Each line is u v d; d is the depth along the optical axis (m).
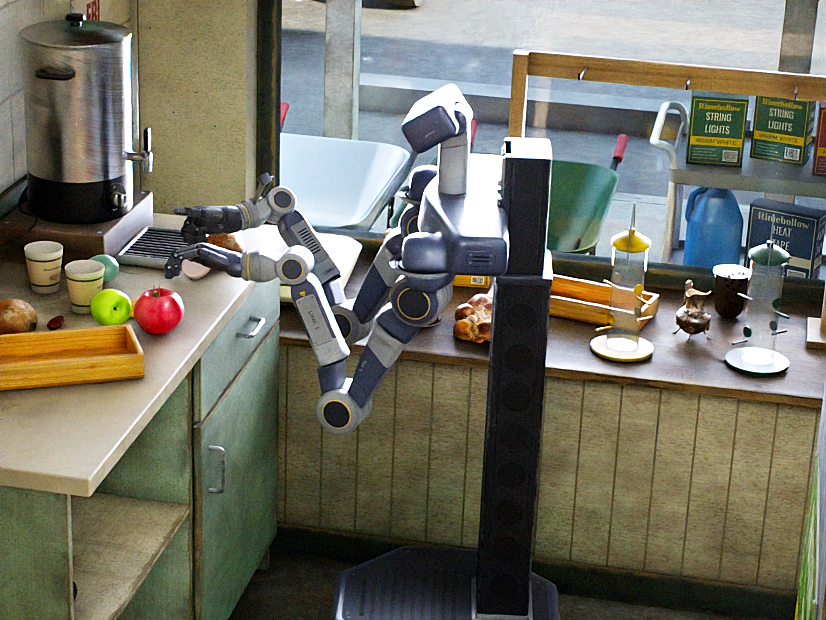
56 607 3.285
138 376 3.541
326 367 3.699
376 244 5.052
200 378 3.849
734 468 4.437
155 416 3.886
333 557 4.731
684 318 4.583
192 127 4.931
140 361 3.531
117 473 3.953
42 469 3.194
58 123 3.998
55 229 4.049
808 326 4.674
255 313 4.219
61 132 4.004
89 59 3.954
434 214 3.654
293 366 4.576
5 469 3.193
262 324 4.144
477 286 4.882
